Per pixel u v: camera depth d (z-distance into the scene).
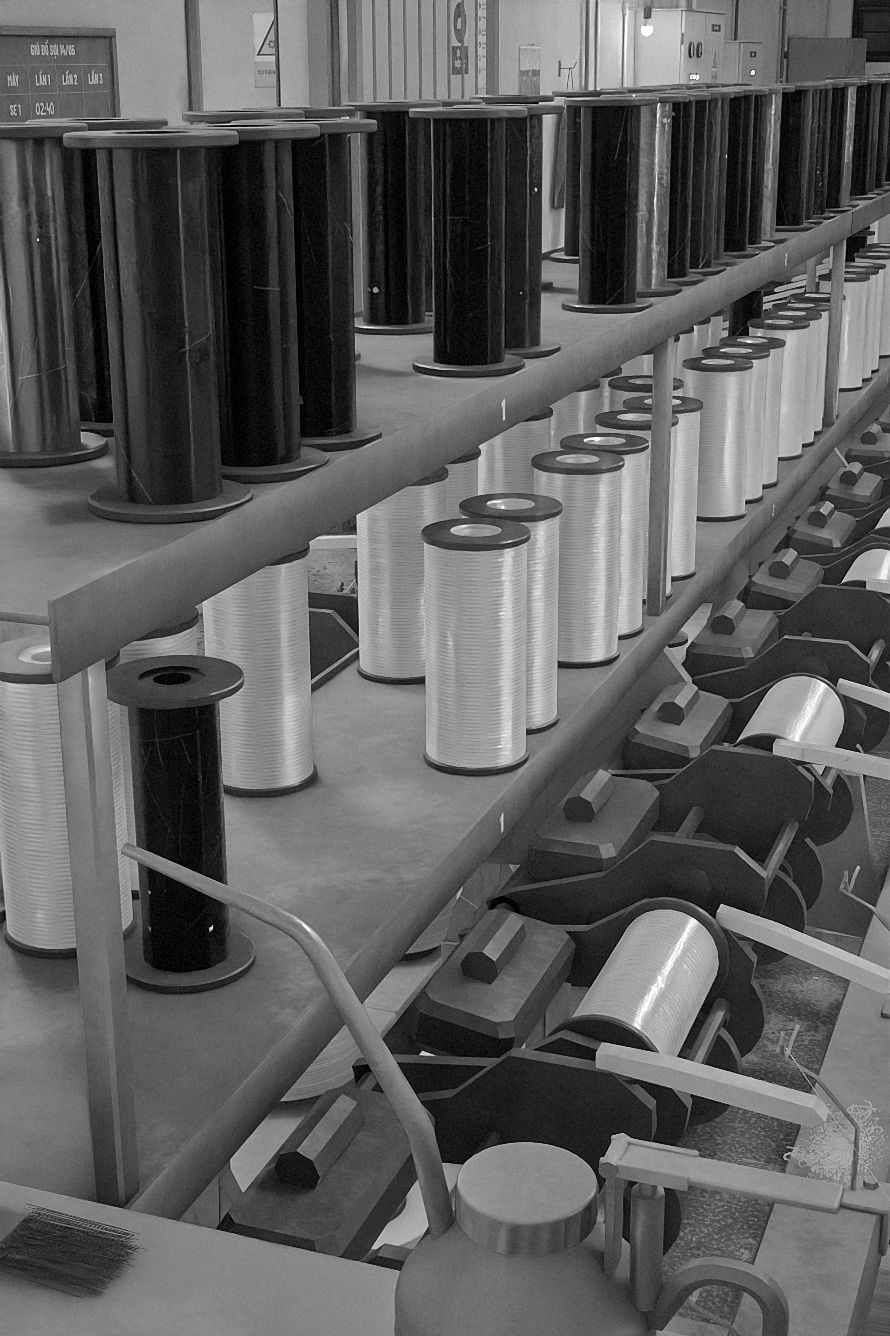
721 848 1.318
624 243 1.627
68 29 4.791
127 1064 0.858
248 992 1.076
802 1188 0.522
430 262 1.589
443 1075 1.143
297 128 0.938
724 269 1.923
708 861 1.323
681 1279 0.542
